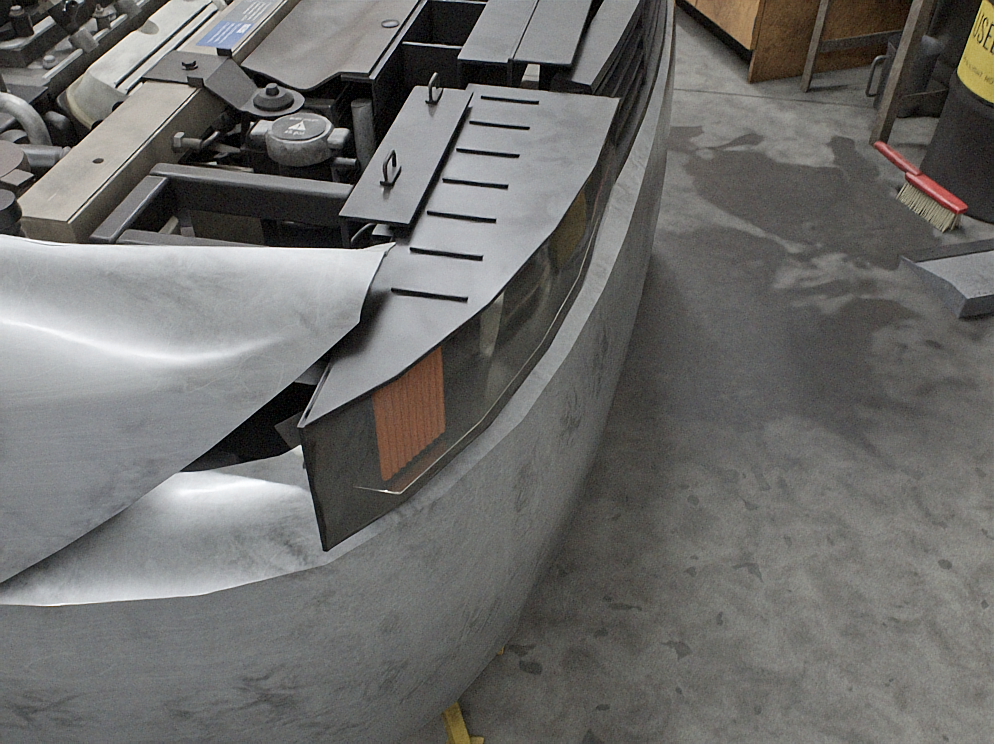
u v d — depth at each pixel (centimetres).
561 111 75.2
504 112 75.1
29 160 74.5
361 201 63.2
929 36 246.7
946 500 141.0
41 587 58.2
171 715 65.7
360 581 62.8
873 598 128.0
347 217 61.9
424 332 54.5
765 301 177.2
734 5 242.3
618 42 85.5
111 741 67.3
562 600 127.6
